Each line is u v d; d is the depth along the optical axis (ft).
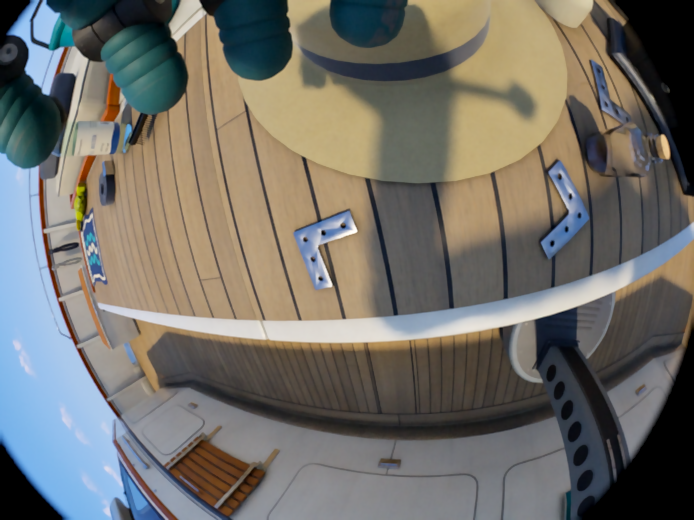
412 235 0.612
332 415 3.555
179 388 5.478
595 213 0.353
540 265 0.470
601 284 0.371
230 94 0.747
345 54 0.400
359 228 0.668
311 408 3.714
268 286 0.846
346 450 2.784
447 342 2.522
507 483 1.099
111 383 6.478
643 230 0.226
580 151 0.344
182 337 5.044
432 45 0.321
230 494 1.845
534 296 0.501
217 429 3.524
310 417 3.735
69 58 2.658
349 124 0.579
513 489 0.945
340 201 0.673
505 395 2.254
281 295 0.830
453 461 1.939
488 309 0.571
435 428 2.692
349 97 0.549
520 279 0.503
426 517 1.184
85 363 5.558
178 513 1.280
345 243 0.694
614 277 0.337
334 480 2.201
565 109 0.335
